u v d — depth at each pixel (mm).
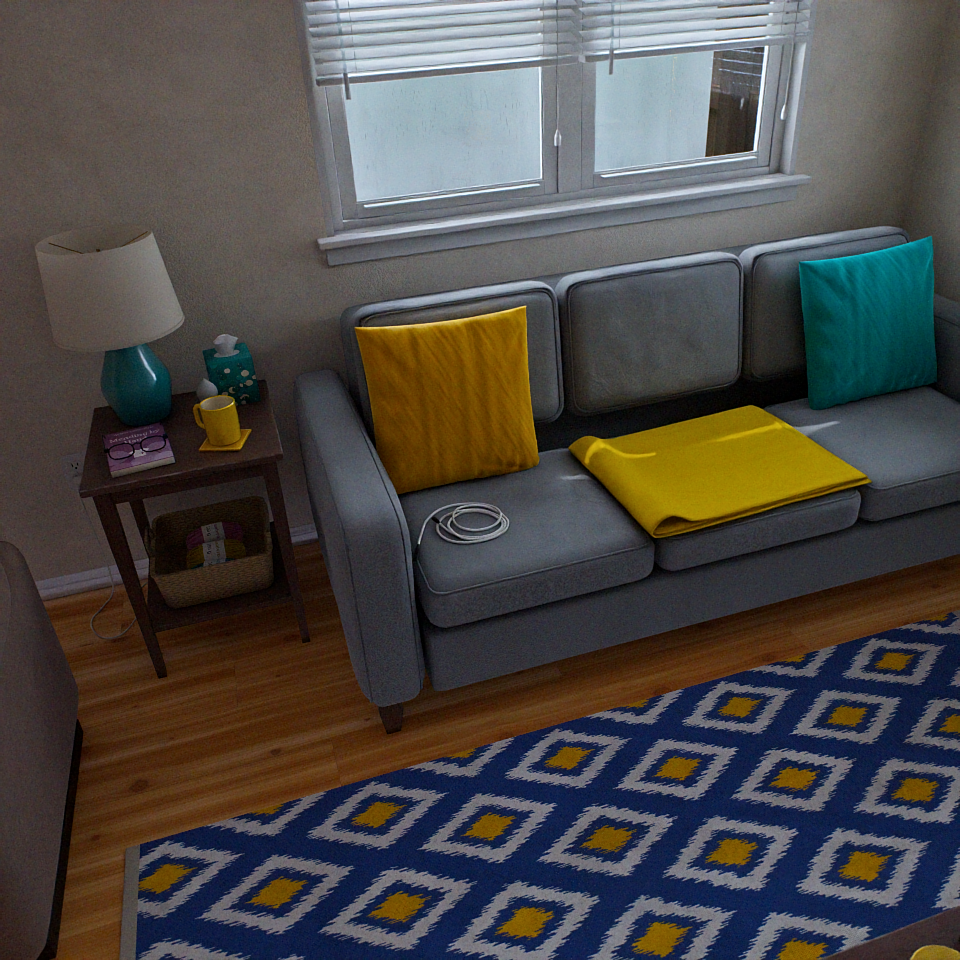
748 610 2319
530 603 1866
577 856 1705
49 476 2346
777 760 1881
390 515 1700
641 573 1926
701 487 2035
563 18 2152
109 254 1862
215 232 2170
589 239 2493
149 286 1944
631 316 2249
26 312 2127
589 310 2217
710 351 2358
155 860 1748
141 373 2065
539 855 1711
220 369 2144
